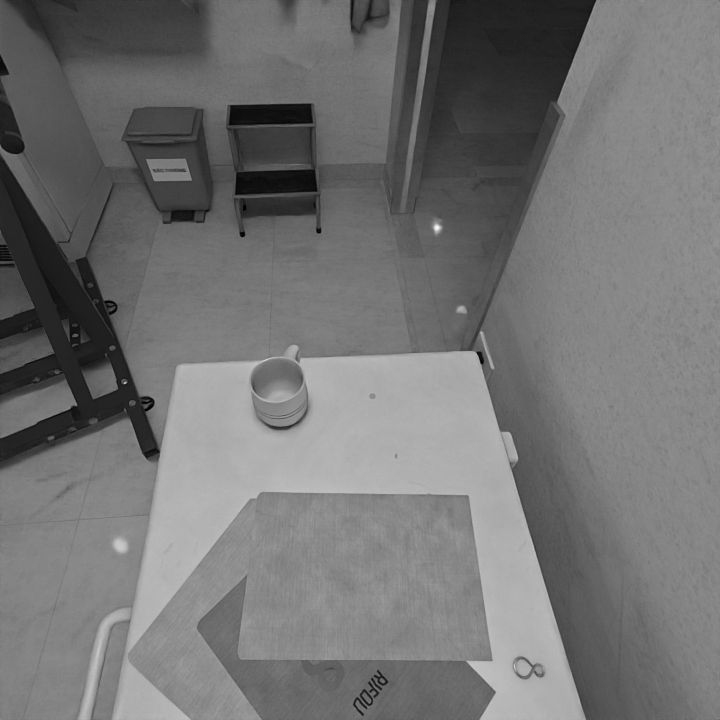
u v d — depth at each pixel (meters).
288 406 0.723
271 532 0.683
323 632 0.609
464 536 0.693
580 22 4.332
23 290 2.083
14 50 1.735
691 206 0.518
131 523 1.500
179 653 0.592
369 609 0.628
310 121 2.169
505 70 3.662
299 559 0.662
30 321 1.818
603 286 0.682
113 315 2.017
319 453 0.764
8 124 0.843
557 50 3.931
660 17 0.555
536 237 0.881
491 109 3.270
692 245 0.519
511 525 0.706
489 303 1.129
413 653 0.599
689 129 0.517
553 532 0.864
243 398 0.821
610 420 0.679
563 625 0.843
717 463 0.499
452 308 2.119
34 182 1.810
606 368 0.683
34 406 1.738
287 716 0.558
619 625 0.680
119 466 1.613
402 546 0.681
